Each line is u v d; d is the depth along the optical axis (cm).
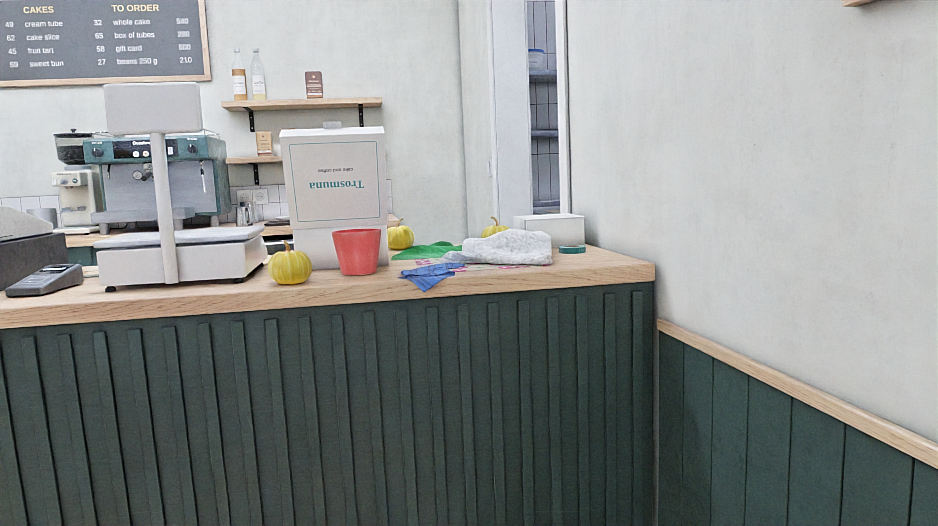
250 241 143.9
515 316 136.2
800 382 94.3
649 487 147.1
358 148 142.1
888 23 75.3
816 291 91.1
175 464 128.1
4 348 119.8
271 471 131.6
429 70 374.9
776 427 100.2
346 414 131.9
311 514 134.3
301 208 146.8
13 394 121.1
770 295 101.8
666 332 134.8
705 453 122.6
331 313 129.5
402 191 381.4
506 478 140.7
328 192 146.0
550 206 395.1
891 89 75.6
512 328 136.4
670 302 135.9
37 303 121.2
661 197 136.9
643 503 147.4
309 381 129.7
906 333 75.8
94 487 126.0
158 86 125.7
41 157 345.6
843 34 82.5
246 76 358.3
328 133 140.3
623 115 153.4
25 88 339.8
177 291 128.5
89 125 347.7
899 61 74.1
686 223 127.0
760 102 101.0
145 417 125.1
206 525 130.8
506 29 286.5
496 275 133.1
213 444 128.1
